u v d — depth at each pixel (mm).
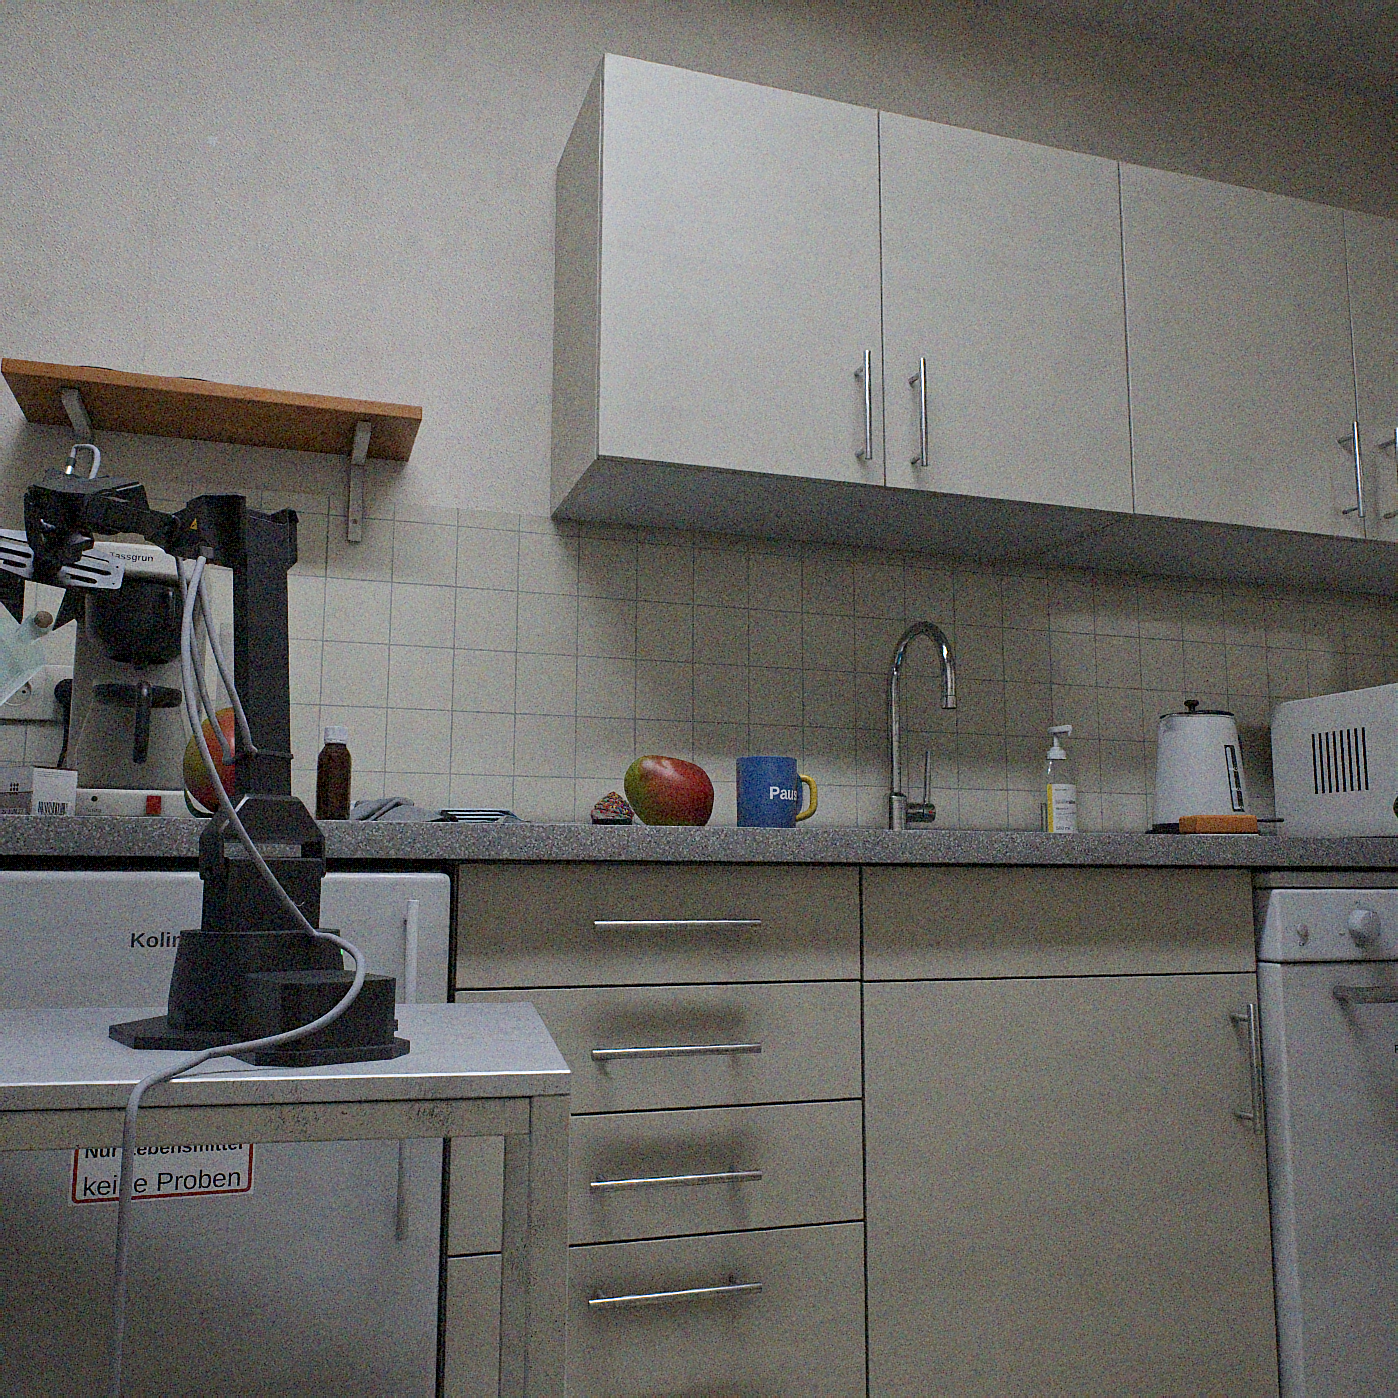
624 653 2103
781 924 1539
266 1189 1287
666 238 1864
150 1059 874
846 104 1992
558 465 2047
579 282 1958
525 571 2068
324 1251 1296
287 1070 827
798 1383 1474
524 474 2095
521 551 2070
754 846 1499
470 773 1998
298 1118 800
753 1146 1493
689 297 1863
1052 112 2536
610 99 1864
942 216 2022
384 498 2018
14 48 1928
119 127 1962
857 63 2405
